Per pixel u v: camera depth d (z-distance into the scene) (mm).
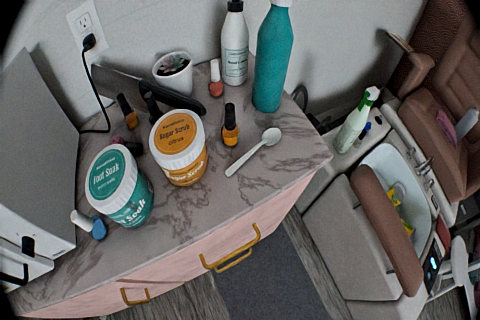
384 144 661
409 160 632
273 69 278
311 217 791
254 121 349
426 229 501
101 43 258
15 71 87
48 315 202
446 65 549
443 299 603
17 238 97
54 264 186
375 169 776
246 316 683
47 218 149
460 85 493
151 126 334
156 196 270
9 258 80
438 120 547
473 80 380
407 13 639
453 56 471
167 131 240
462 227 745
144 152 306
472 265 414
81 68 263
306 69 692
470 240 584
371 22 613
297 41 555
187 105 314
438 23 589
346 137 546
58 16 150
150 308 657
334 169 582
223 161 306
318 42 599
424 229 514
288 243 841
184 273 468
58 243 166
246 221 349
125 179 187
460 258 412
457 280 366
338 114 1191
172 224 253
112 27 254
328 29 563
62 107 279
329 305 707
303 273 777
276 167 306
